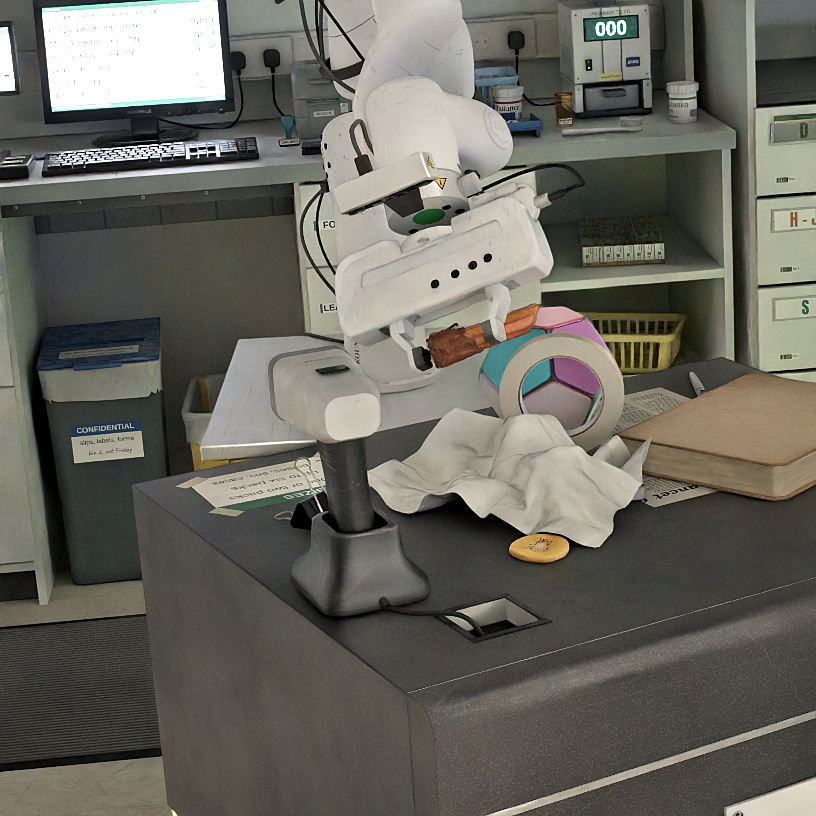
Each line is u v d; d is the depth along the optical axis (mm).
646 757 1454
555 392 1873
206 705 1794
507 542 1660
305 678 1558
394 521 1727
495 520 1713
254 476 1868
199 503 1805
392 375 2276
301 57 4539
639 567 1588
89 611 4229
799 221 4125
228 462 2121
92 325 4522
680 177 4567
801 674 1508
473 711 1376
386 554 1544
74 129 4590
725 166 4134
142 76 4358
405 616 1522
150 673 3884
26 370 4251
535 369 1873
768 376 1954
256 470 1885
